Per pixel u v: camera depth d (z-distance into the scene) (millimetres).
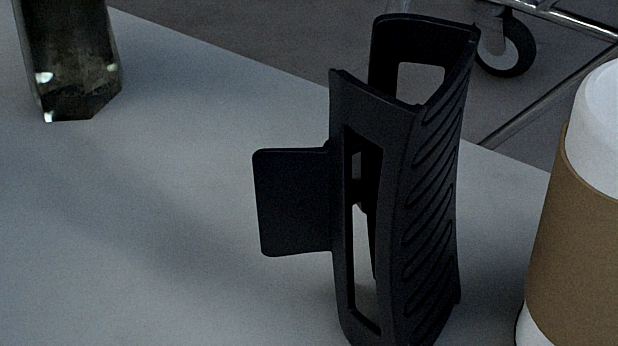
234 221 414
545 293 323
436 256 351
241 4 1782
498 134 1151
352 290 356
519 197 418
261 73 475
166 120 455
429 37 316
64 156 442
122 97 467
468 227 408
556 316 320
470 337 373
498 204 416
